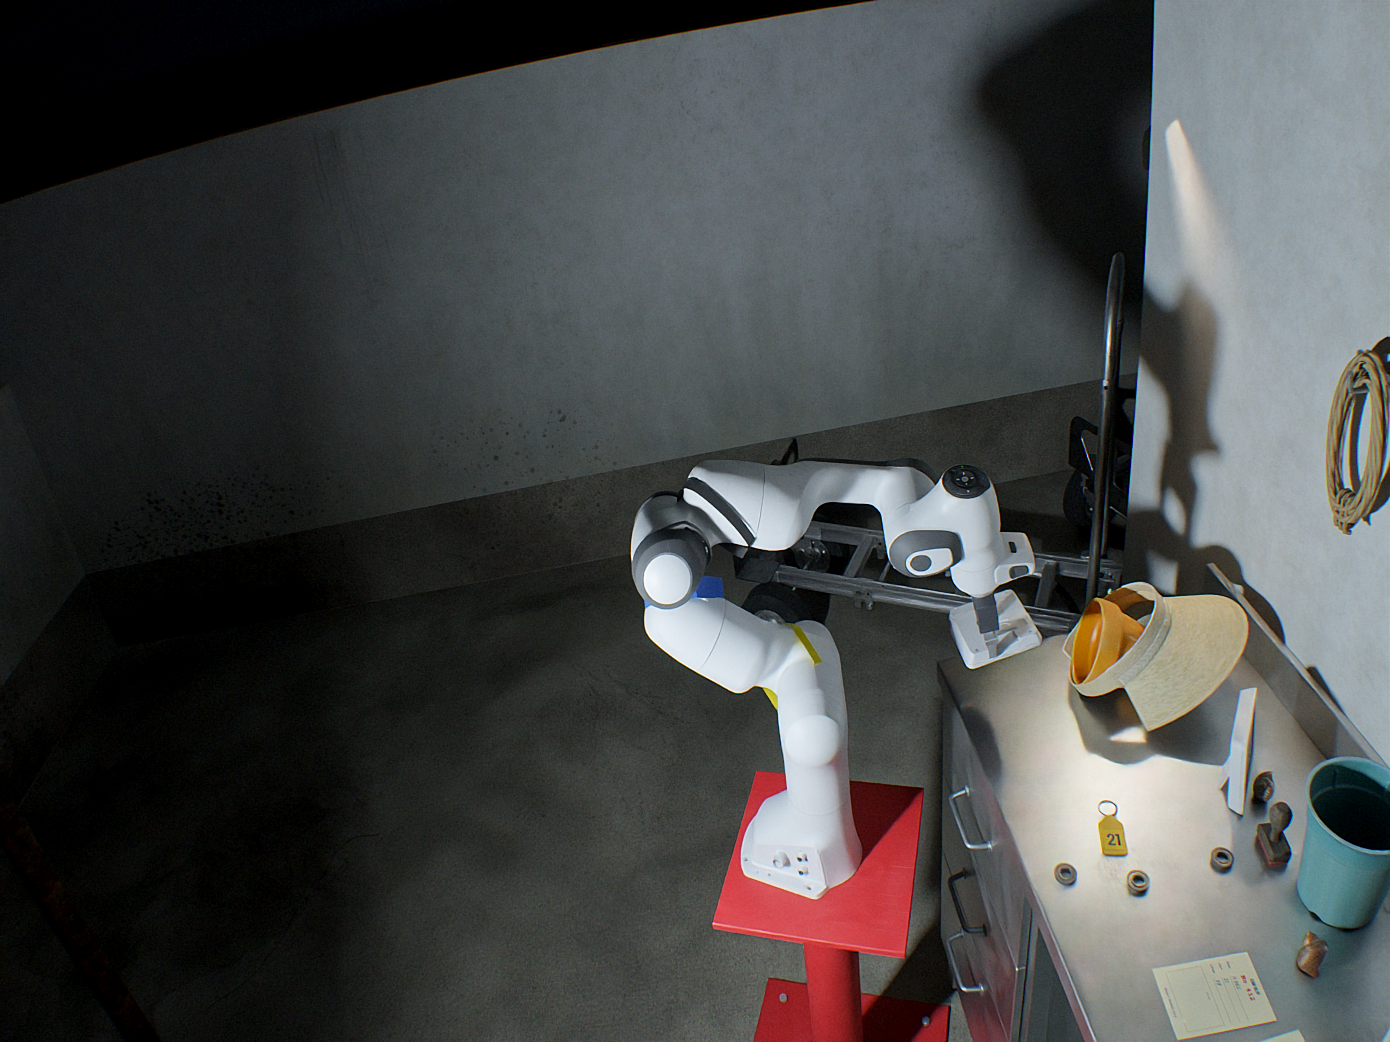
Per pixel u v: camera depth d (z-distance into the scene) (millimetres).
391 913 2573
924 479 1445
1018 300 3600
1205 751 1465
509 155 3233
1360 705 1319
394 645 3652
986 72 3232
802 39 3146
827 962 1713
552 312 3482
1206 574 1727
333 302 3394
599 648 3442
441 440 3658
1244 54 1385
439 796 2934
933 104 3268
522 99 3158
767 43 3144
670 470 3790
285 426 3579
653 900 2493
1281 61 1296
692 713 3080
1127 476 3814
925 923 2300
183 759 3251
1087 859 1345
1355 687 1328
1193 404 1727
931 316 3602
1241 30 1380
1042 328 3656
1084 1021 1151
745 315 3545
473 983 2351
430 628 3711
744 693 3121
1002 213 3451
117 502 3650
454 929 2501
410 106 3134
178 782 3150
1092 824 1395
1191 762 1453
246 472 3645
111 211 3174
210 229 3240
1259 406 1507
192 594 3855
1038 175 3400
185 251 3263
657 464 3775
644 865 2596
